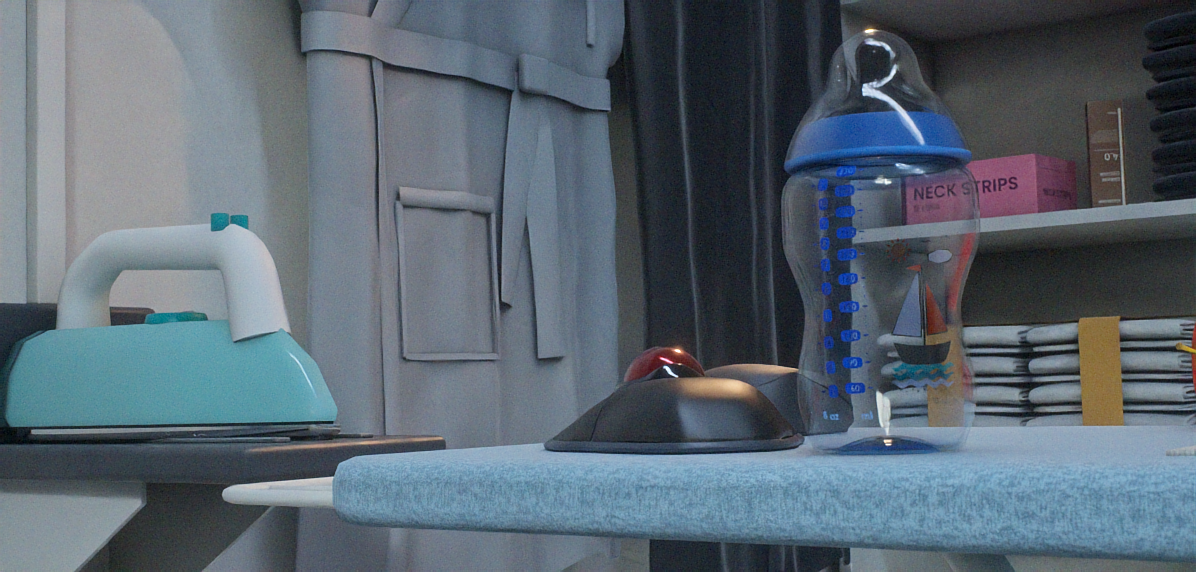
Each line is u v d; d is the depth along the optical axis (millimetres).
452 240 1349
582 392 1500
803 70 1889
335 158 1244
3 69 1108
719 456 585
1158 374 1854
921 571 2193
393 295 1291
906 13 2146
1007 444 625
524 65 1428
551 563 1450
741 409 625
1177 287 2117
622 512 568
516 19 1455
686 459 568
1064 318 2211
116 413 985
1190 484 449
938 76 2343
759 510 533
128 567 1138
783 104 1865
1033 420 1936
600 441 647
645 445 619
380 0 1293
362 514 651
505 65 1423
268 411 939
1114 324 1869
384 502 641
